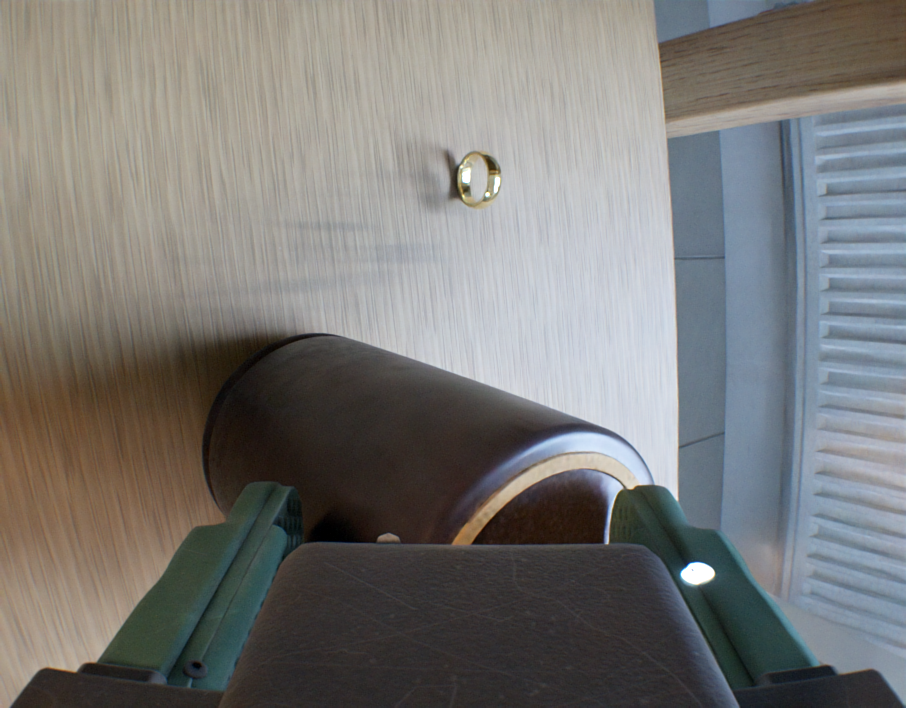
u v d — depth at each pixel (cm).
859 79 34.3
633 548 5.5
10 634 20.2
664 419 36.5
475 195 28.9
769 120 45.1
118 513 22.1
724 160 109.4
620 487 15.5
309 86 24.6
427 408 15.9
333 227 25.6
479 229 29.1
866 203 84.0
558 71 30.9
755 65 40.0
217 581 10.6
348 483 15.2
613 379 34.1
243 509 13.2
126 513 22.3
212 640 9.2
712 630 9.3
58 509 21.0
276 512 13.2
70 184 20.6
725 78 42.1
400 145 26.8
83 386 21.3
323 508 15.4
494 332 29.9
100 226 21.2
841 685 6.4
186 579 10.6
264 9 23.4
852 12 33.7
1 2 18.6
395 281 27.2
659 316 35.6
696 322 108.8
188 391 23.2
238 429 20.3
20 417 20.3
